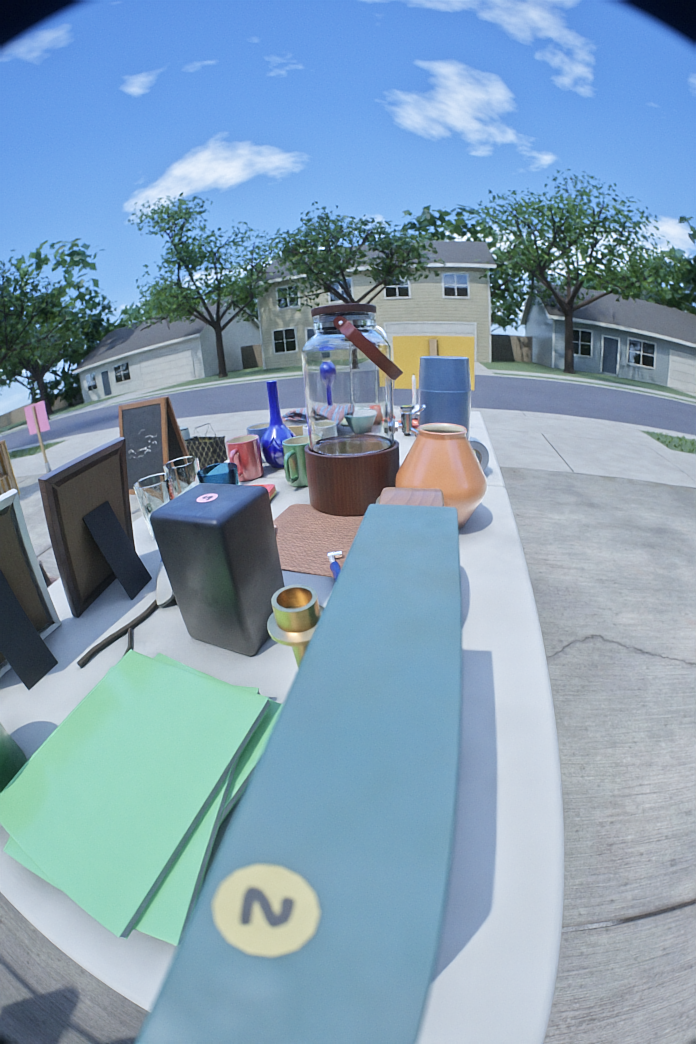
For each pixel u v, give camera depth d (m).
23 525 0.349
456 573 0.155
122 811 0.199
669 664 1.121
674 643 1.205
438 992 0.113
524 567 0.508
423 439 0.554
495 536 0.588
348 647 0.122
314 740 0.092
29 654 0.343
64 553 0.411
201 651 0.403
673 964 0.247
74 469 0.399
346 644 0.124
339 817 0.073
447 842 0.065
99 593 0.503
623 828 0.664
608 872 0.570
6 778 0.202
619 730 0.945
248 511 0.353
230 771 0.248
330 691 0.107
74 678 0.357
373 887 0.057
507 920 0.151
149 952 0.128
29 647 0.345
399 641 0.123
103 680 0.313
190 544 0.338
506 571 0.502
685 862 0.494
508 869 0.185
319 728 0.095
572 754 0.918
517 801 0.232
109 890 0.143
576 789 0.815
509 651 0.374
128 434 2.565
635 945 0.356
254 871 0.060
